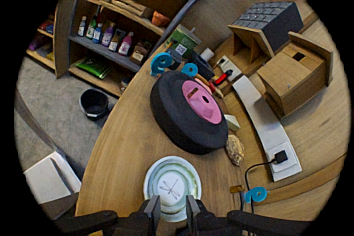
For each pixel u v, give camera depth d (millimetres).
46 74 551
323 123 164
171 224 103
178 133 176
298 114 260
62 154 425
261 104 389
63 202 114
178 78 265
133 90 200
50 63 527
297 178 185
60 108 612
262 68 289
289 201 167
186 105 203
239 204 204
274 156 262
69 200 150
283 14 218
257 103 408
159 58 228
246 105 456
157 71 264
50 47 498
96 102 883
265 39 330
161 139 183
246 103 460
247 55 610
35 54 366
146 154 149
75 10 329
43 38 399
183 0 663
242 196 184
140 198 106
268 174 279
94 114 729
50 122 496
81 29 507
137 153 141
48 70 578
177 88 222
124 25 815
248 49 618
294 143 243
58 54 505
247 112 477
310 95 192
